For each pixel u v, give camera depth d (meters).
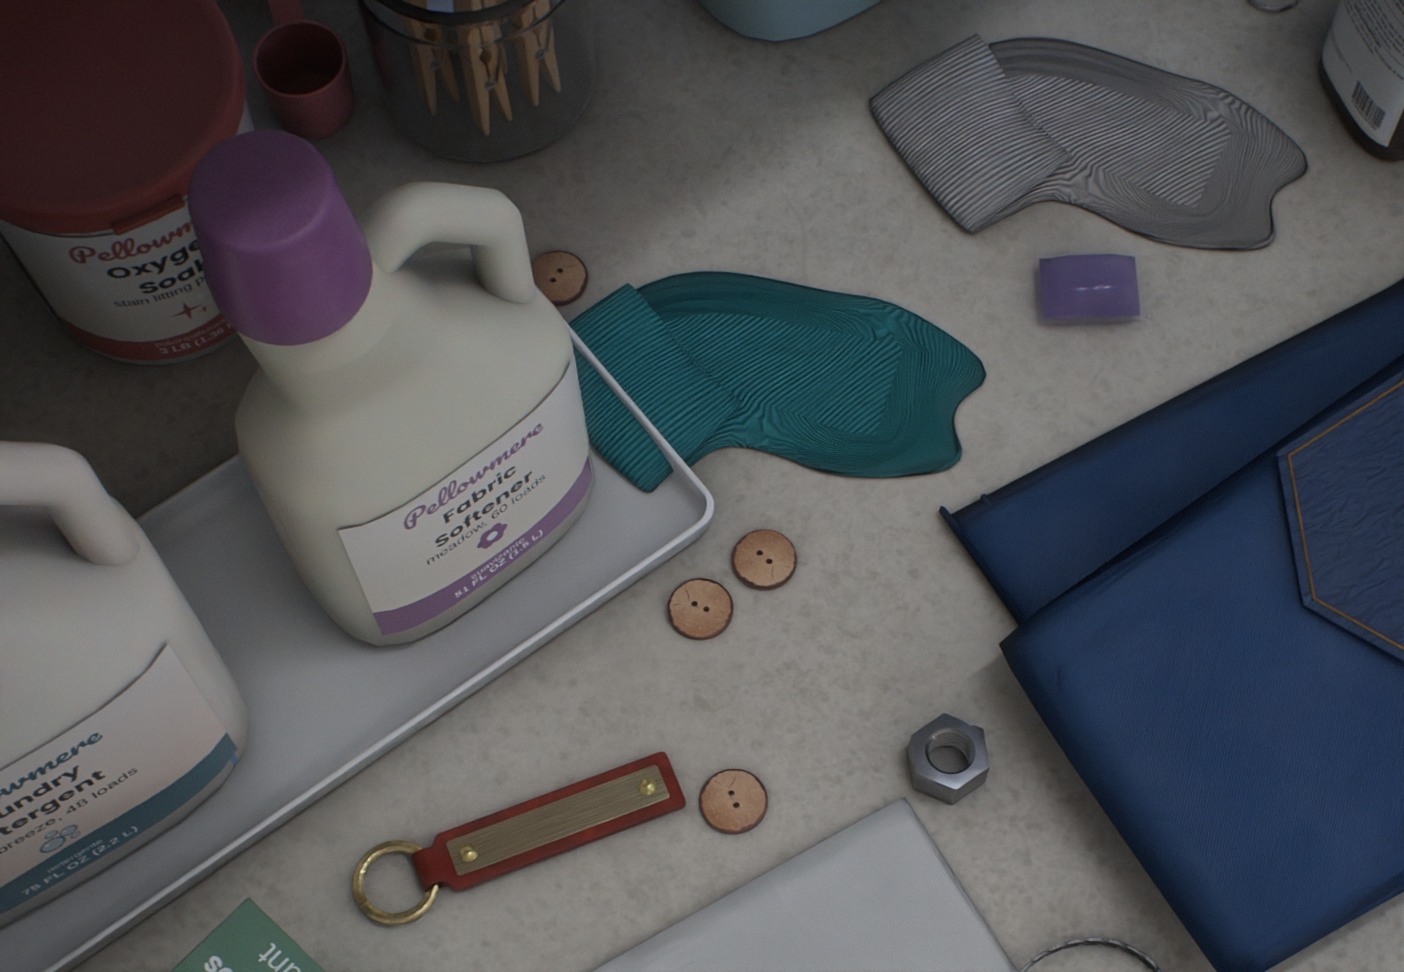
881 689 0.928
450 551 0.876
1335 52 1.006
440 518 0.849
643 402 0.959
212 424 0.974
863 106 1.031
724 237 1.006
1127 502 0.948
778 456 0.967
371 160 1.022
